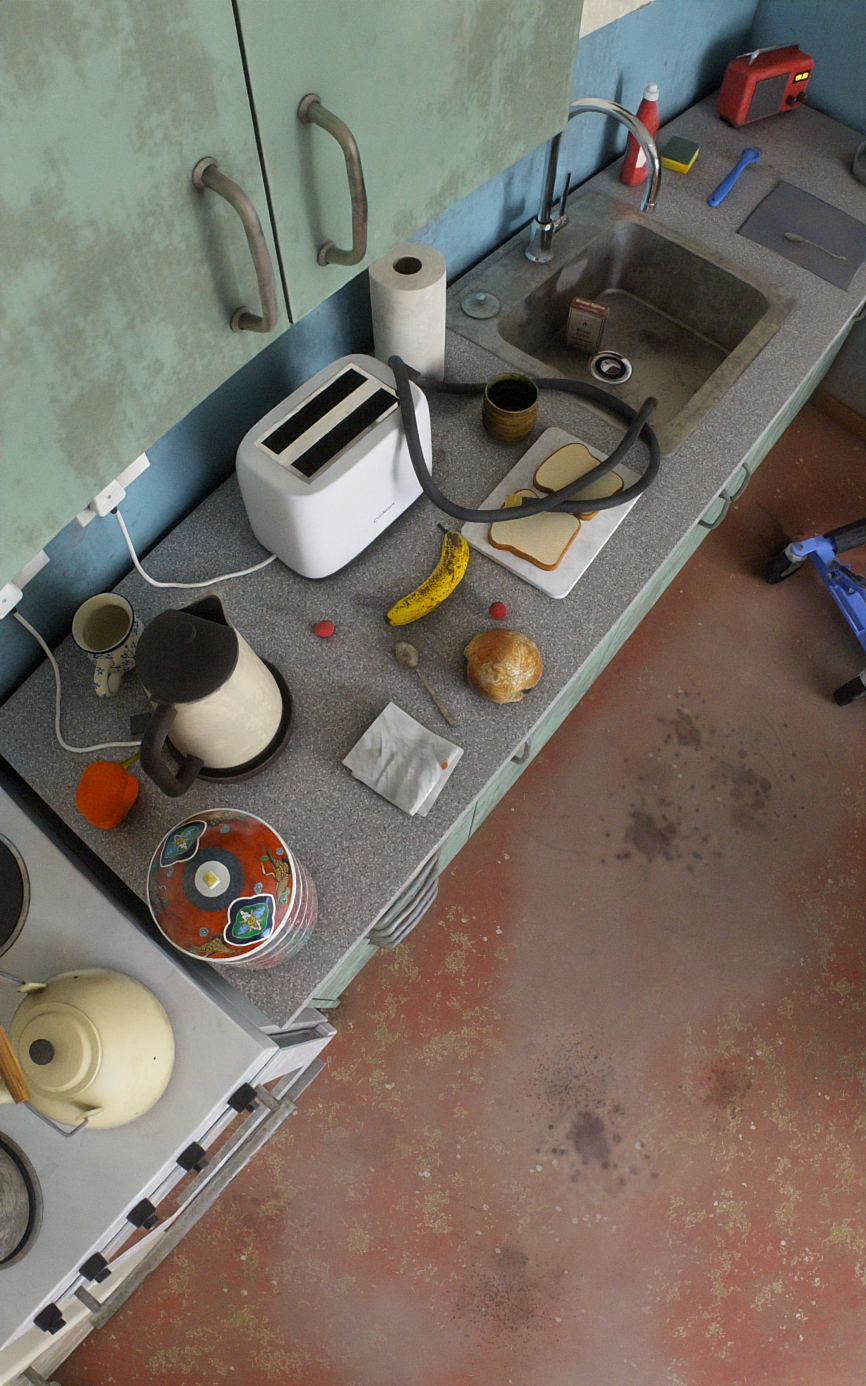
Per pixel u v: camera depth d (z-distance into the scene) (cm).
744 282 137.3
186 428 107.5
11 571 52.8
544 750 200.6
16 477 47.8
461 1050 177.1
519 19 53.8
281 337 110.8
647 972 182.3
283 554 111.5
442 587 110.5
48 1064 77.4
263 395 116.8
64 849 104.5
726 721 202.8
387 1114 172.3
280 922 79.9
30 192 35.2
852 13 136.8
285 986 96.5
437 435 123.5
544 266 137.0
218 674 86.4
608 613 113.0
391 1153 169.3
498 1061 176.1
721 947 183.9
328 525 103.2
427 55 49.9
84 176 37.1
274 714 101.8
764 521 223.2
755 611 213.4
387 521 114.9
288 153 47.4
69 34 30.3
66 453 50.2
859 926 184.5
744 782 197.4
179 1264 159.9
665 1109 171.6
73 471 51.9
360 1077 175.1
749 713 203.5
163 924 79.3
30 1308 81.1
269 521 105.5
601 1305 156.5
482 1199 165.6
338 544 108.4
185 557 116.6
